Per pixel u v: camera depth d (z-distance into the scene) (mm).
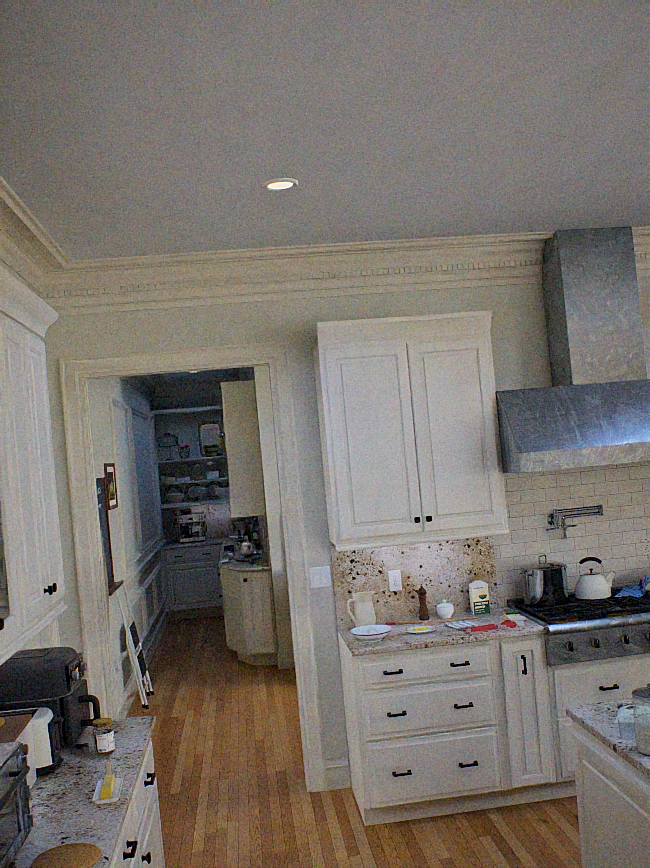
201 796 4794
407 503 4505
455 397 4540
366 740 4150
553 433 4396
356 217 4083
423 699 4180
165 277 4669
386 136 3044
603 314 4675
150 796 3077
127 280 4648
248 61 2366
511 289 4944
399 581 4796
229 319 4767
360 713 4167
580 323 4659
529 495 4906
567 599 4637
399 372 4511
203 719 6275
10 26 2048
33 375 3056
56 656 3037
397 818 4246
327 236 4396
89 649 4620
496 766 4214
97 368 4668
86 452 4663
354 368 4487
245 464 7806
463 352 4561
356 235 4427
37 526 2912
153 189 3397
